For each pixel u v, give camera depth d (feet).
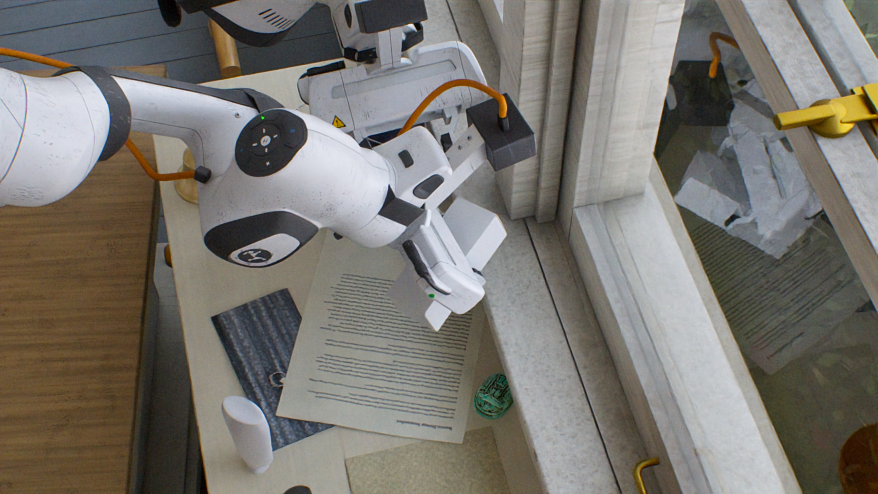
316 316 5.106
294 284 5.197
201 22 9.377
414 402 4.889
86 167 3.603
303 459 4.756
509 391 4.856
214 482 4.704
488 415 4.839
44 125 3.462
